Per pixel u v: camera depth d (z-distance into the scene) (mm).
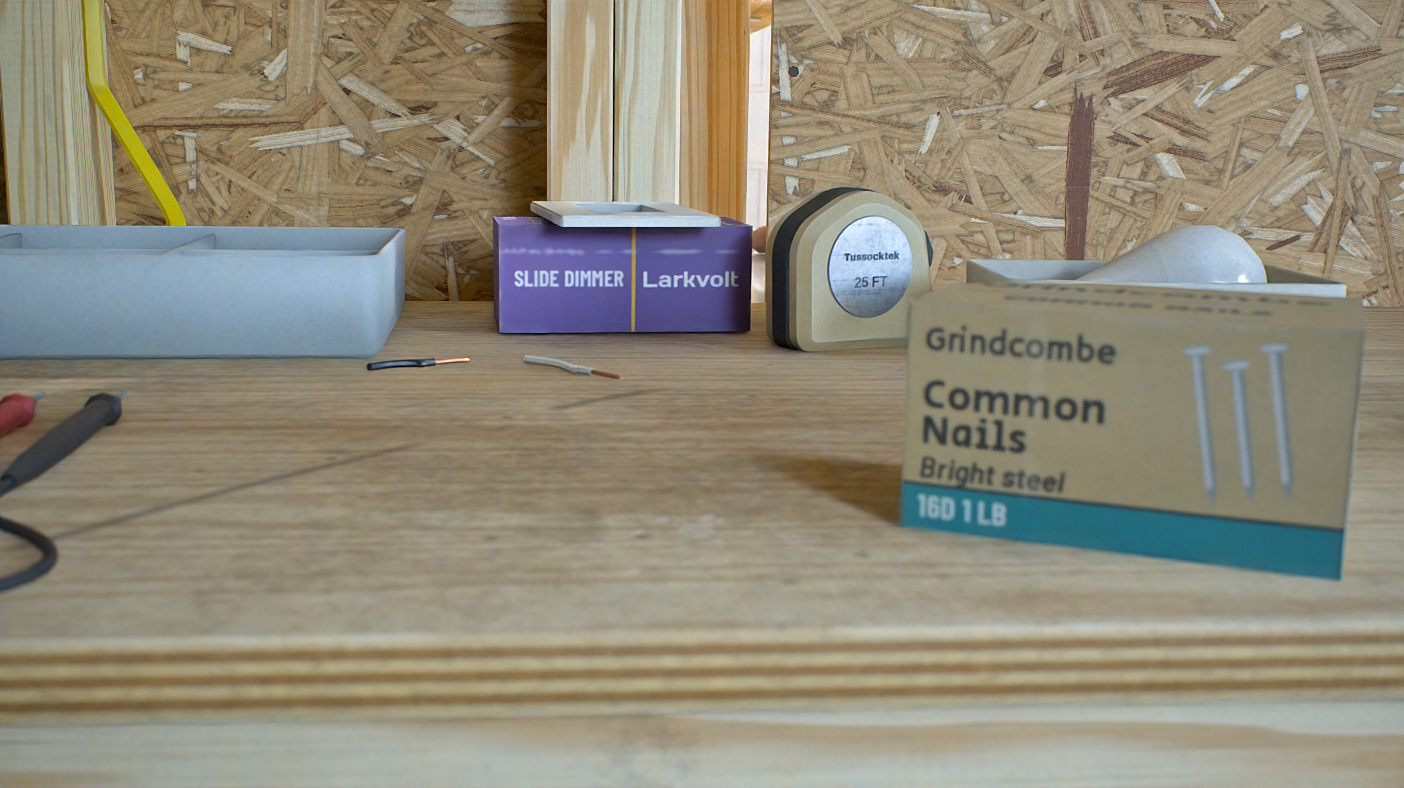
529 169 936
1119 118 874
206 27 903
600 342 707
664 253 730
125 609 317
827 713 348
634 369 632
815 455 475
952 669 317
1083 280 638
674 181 868
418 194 933
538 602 326
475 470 447
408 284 942
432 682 307
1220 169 885
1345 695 326
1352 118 887
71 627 305
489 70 923
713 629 312
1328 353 344
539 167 936
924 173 870
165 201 864
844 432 511
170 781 337
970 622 318
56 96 828
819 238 676
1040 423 372
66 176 837
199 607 319
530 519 393
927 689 317
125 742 334
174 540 368
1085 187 880
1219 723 358
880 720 350
